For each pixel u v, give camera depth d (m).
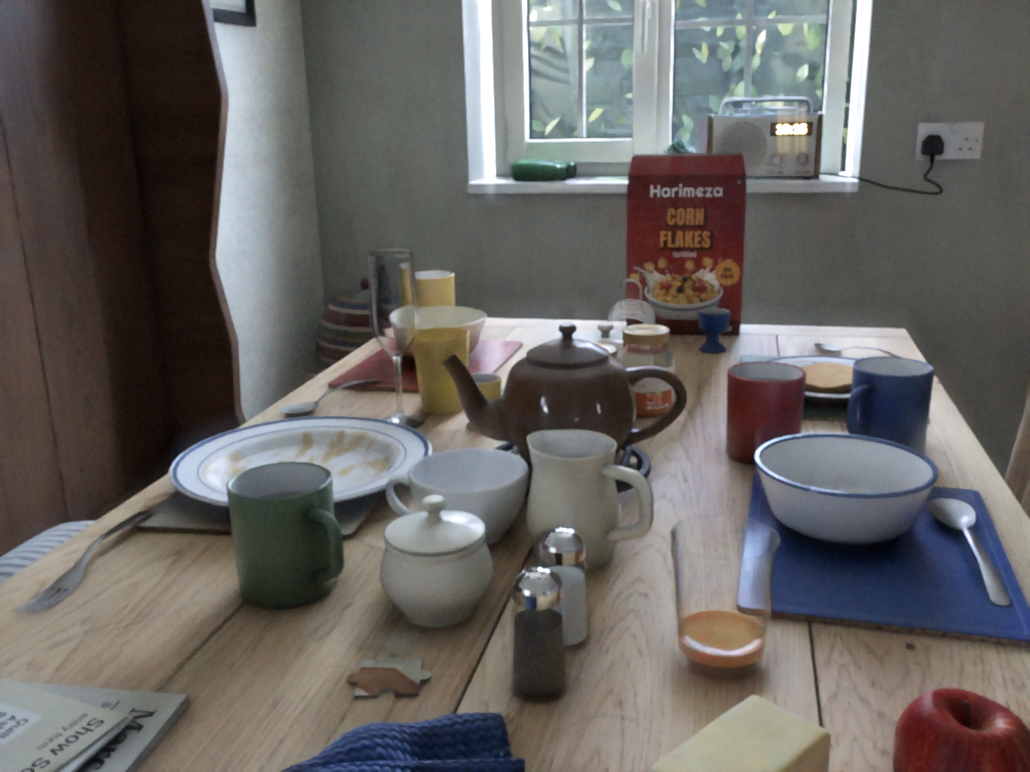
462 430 1.205
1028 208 2.390
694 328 1.646
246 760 0.612
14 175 1.549
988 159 2.379
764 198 2.515
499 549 0.886
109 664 0.721
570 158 2.727
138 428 1.891
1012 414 2.530
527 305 2.731
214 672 0.707
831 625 0.749
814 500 0.829
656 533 0.911
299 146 2.666
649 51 2.605
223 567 0.866
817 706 0.654
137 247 1.866
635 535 0.807
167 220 1.871
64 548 0.911
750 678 0.684
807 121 2.434
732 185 1.572
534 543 0.846
